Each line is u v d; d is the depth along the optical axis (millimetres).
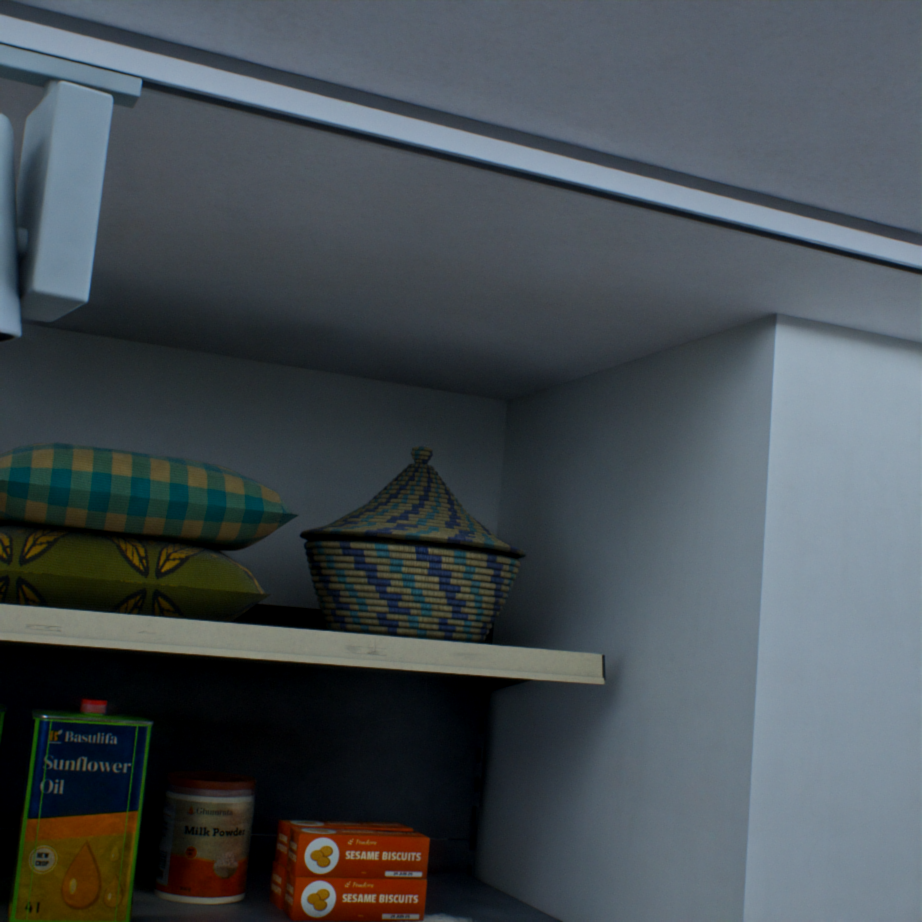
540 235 1506
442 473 2474
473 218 1466
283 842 1941
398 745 2311
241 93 1101
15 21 1031
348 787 2270
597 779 2033
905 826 1759
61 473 1708
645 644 1953
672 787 1837
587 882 2021
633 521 2033
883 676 1767
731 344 1844
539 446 2381
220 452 2317
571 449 2261
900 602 1788
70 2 1026
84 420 2233
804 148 1192
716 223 1317
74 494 1708
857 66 1022
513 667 1909
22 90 1209
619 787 1969
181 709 2174
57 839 1696
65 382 2226
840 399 1780
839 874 1712
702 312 1780
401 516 1986
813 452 1755
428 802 2323
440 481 2079
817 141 1173
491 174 1225
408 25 1017
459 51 1054
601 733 2040
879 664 1766
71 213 1004
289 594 2342
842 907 1709
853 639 1753
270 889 1959
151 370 2283
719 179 1285
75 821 1705
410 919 1899
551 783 2171
